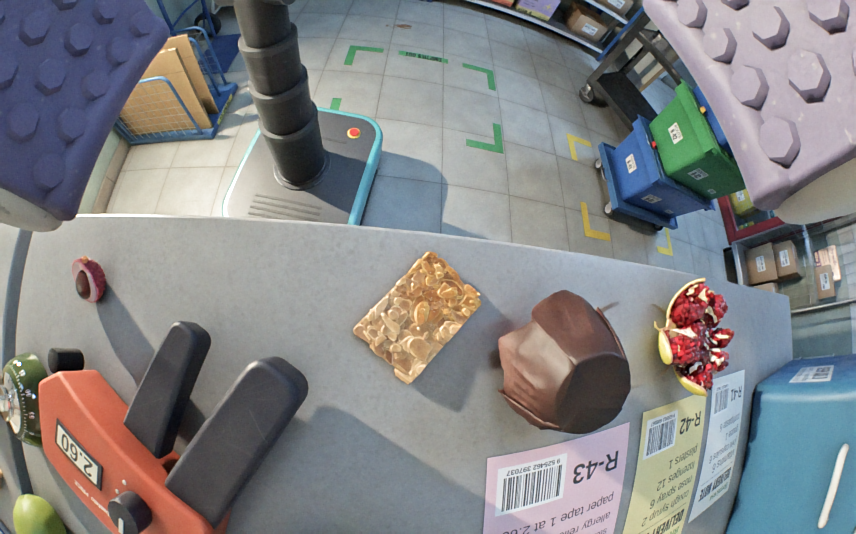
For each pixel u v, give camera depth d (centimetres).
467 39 152.8
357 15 140.1
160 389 11.3
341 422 16.3
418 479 16.4
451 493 16.6
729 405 24.8
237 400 12.0
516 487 17.4
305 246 18.0
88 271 11.6
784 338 35.5
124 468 8.6
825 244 93.8
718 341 20.2
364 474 15.8
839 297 78.0
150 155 96.4
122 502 7.0
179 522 8.8
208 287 16.1
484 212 124.9
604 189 146.9
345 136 92.2
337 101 122.0
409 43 141.1
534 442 18.5
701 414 23.0
